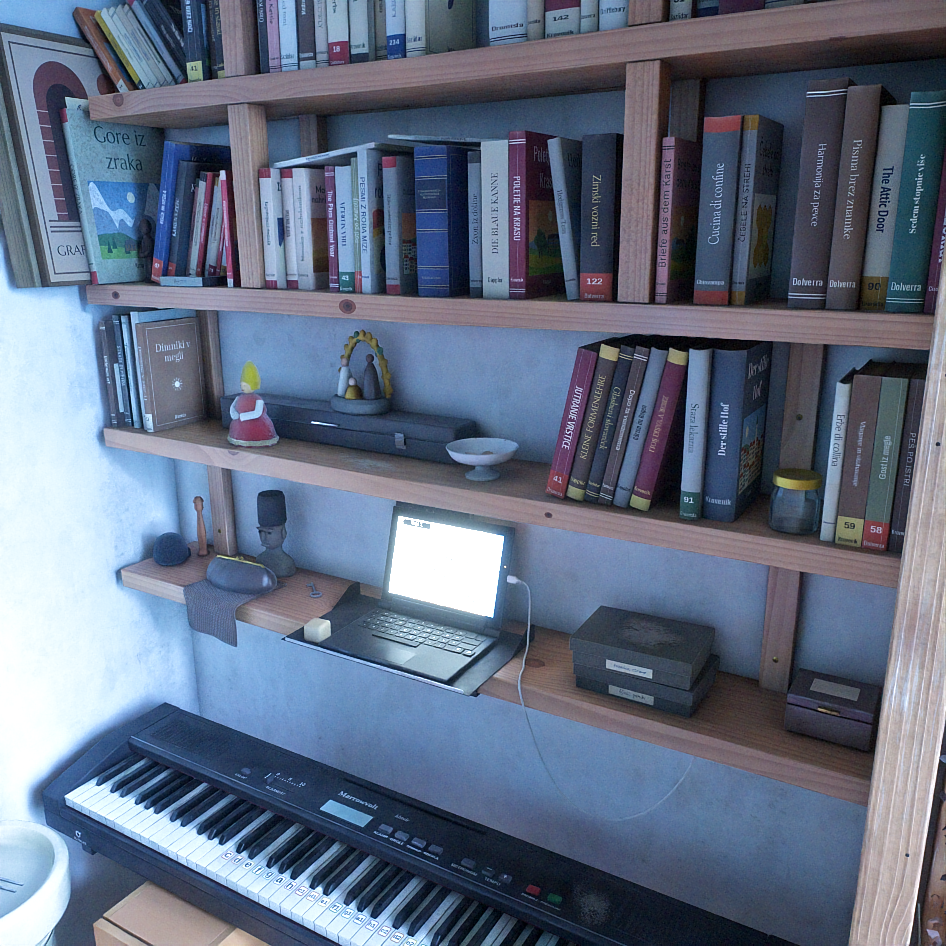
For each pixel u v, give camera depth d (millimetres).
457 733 1706
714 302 1077
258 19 1327
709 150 1038
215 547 1901
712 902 1498
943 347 610
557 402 1421
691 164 1117
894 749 694
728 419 1114
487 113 1364
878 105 940
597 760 1550
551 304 1168
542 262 1235
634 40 1032
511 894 1344
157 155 1708
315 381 1677
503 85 1197
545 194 1217
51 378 1666
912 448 1001
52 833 1458
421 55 1199
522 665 1404
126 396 1722
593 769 1559
